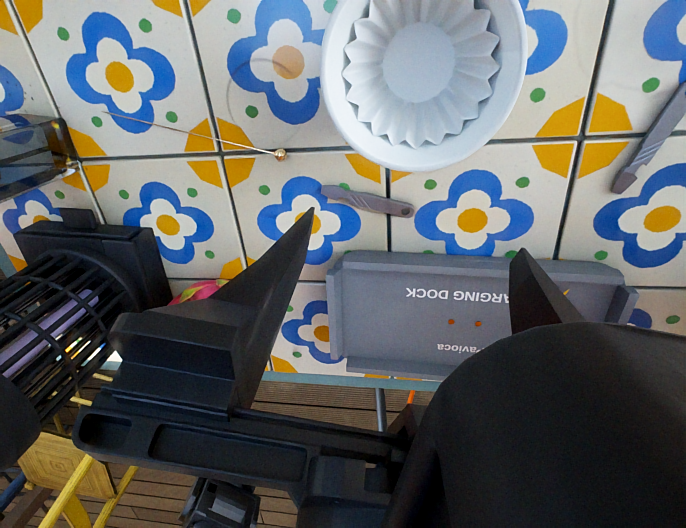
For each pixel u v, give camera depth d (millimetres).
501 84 216
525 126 283
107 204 377
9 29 307
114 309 434
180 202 362
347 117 236
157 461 94
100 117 332
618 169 288
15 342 321
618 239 314
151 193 362
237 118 314
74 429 96
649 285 330
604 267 316
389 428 120
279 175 333
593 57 256
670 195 291
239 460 100
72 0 290
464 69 247
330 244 359
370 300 367
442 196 320
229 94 306
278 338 430
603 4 242
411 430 96
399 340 386
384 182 322
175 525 2565
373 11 217
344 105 236
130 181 360
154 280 389
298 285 389
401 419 108
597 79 263
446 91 265
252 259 381
